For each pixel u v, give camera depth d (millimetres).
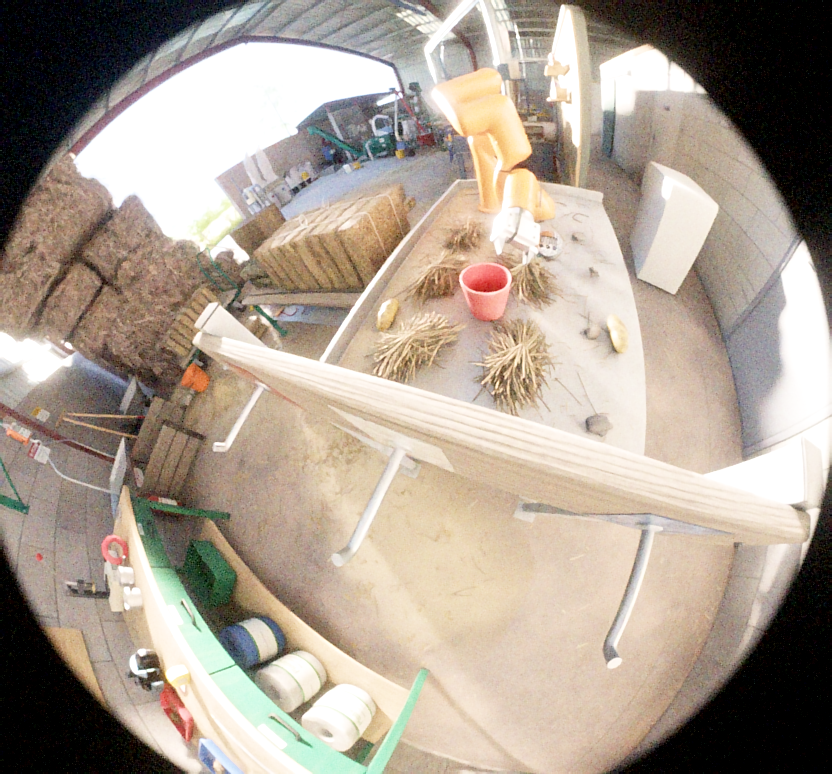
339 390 130
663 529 91
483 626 768
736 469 66
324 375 138
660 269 998
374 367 526
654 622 440
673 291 1030
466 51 3696
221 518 1338
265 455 1540
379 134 5600
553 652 592
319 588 1041
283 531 1252
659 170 577
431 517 1078
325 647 732
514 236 387
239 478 1529
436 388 464
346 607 965
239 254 4727
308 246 969
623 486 69
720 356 767
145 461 1808
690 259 743
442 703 587
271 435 1593
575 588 716
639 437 300
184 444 1699
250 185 5843
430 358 469
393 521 1120
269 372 159
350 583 1024
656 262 986
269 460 1510
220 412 1938
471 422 101
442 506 1086
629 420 318
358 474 1283
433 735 468
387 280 645
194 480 1695
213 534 1171
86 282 1184
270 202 5722
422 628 834
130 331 1766
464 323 498
